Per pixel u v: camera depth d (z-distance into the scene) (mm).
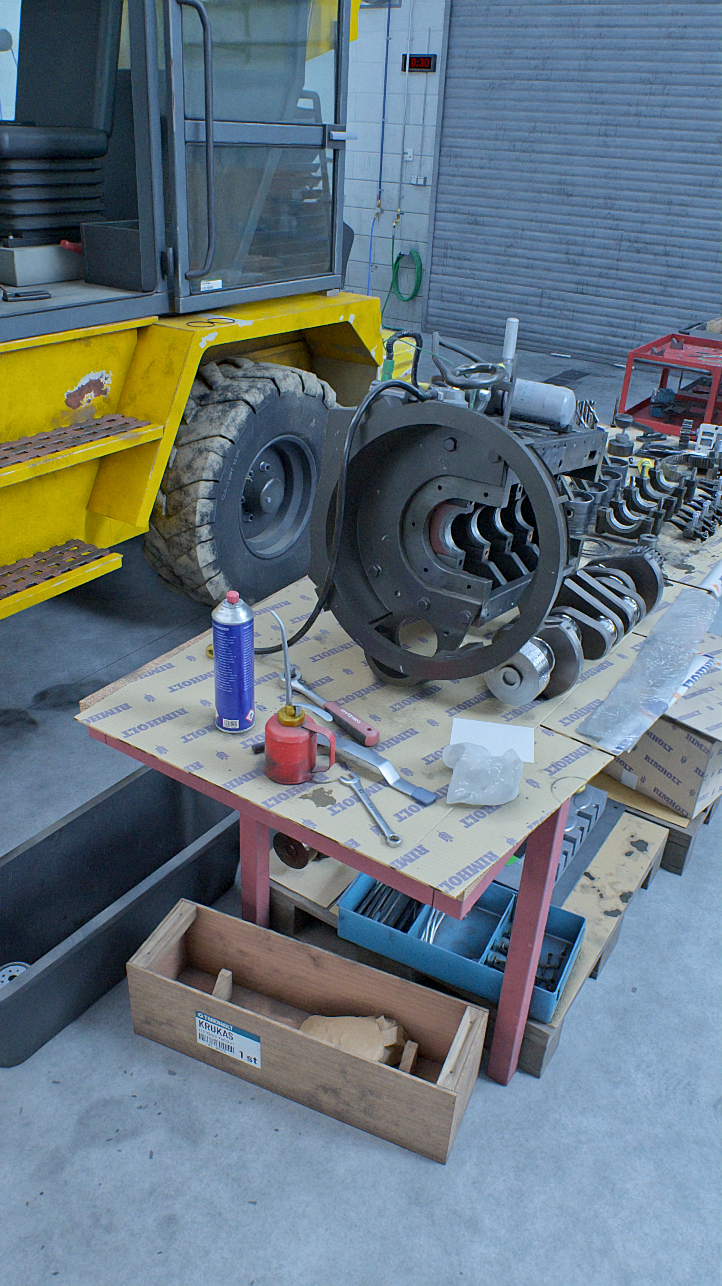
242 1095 1918
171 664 1697
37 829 2602
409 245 9054
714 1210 1746
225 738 1502
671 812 2562
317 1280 1609
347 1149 1825
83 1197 1715
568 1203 1748
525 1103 1931
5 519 2790
